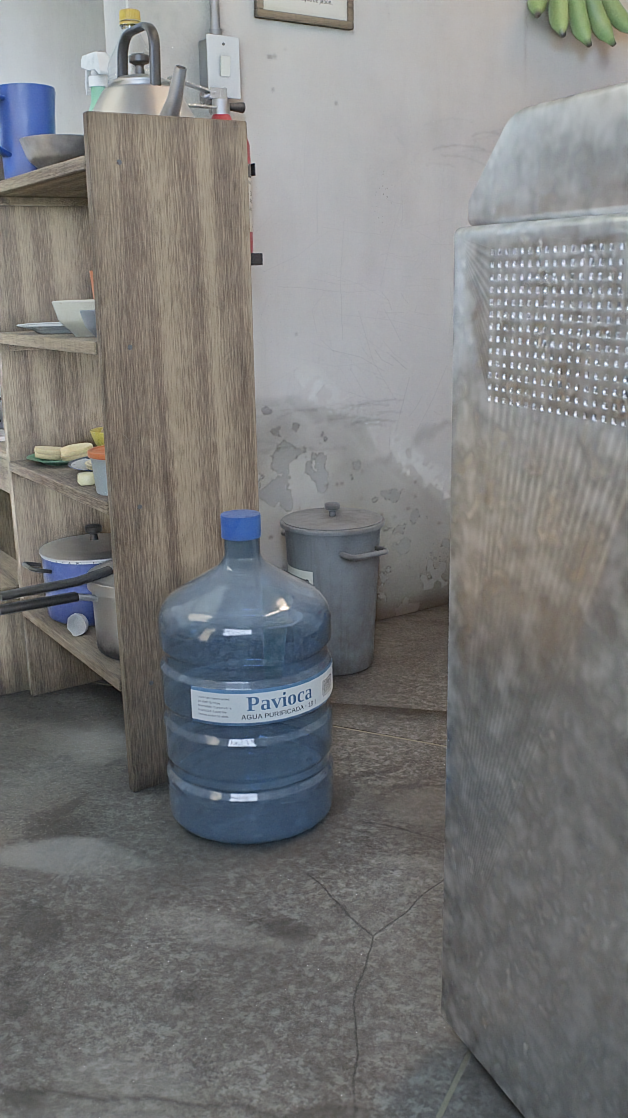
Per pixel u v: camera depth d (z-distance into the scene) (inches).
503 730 37.61
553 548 33.44
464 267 36.28
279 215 87.37
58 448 79.46
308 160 87.79
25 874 59.63
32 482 81.74
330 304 92.03
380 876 58.90
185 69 59.89
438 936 53.33
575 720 33.43
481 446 36.70
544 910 36.45
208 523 67.97
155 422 64.37
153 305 62.68
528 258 32.75
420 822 64.68
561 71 101.24
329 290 91.67
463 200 97.83
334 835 63.38
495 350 35.14
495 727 38.11
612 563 30.76
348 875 59.07
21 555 82.48
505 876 38.69
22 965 51.53
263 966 51.24
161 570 66.76
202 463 66.80
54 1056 45.29
